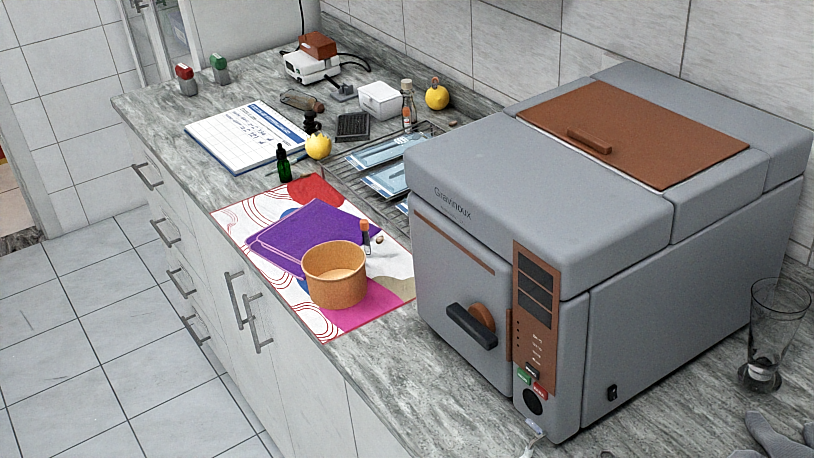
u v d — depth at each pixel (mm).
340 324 1357
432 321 1272
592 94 1225
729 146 1067
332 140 1906
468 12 1816
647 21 1379
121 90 3150
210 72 2301
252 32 2379
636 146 1086
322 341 1326
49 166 3129
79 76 3035
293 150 1864
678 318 1113
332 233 1575
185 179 1804
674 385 1191
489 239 1020
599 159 1073
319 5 2464
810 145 1097
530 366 1049
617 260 955
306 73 2145
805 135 1085
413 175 1135
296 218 1629
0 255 3201
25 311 2892
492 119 1189
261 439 2317
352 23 2329
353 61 2291
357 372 1261
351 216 1610
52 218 3228
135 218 3354
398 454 1240
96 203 3309
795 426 1113
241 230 1616
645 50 1408
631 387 1129
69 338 2751
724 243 1088
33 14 2848
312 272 1439
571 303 946
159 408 2449
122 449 2327
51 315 2862
